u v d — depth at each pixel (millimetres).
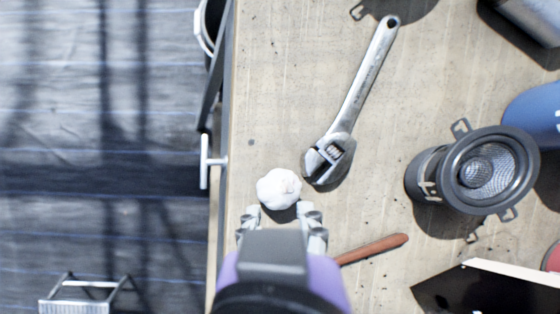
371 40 235
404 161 254
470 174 213
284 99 254
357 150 256
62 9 1043
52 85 1096
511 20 222
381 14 235
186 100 1060
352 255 259
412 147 252
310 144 259
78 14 1042
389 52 240
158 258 1187
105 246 1198
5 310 1305
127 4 1020
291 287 89
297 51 246
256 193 272
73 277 1241
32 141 1146
